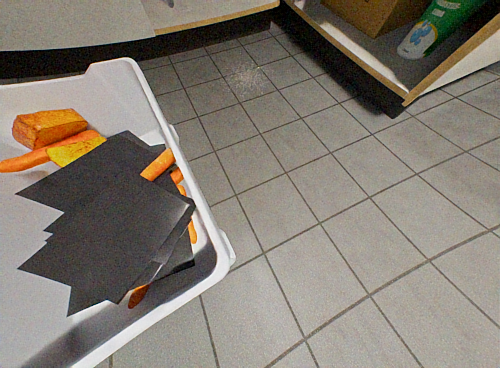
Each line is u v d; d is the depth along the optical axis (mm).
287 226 470
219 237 244
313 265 428
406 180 535
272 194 512
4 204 374
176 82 739
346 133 618
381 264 432
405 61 596
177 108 671
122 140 453
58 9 573
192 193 268
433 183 531
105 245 321
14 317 316
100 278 309
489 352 377
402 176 541
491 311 403
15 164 385
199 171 547
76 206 341
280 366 352
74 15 589
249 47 858
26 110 420
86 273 306
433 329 385
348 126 633
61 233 309
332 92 715
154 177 403
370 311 392
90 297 329
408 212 491
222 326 376
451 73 512
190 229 431
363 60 607
